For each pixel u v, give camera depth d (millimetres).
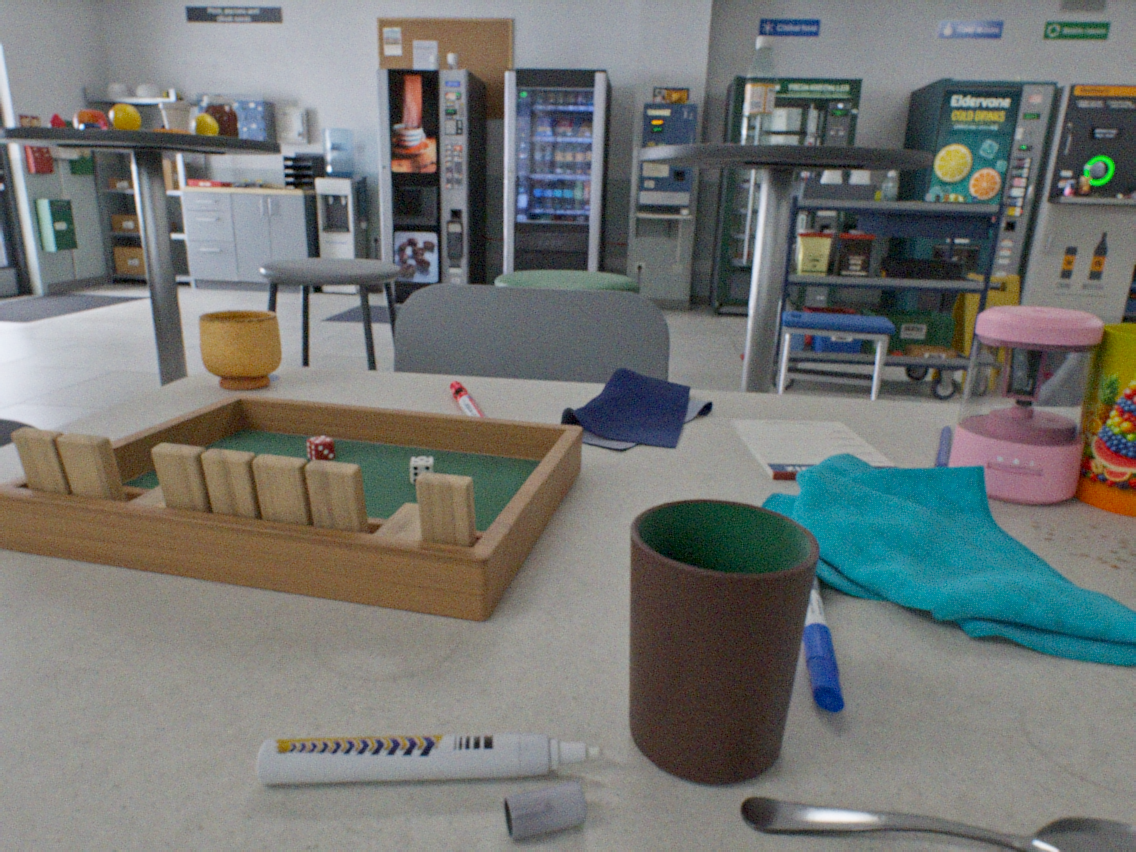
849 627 394
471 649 365
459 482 384
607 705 328
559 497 531
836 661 347
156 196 2019
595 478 590
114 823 261
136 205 7455
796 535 294
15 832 256
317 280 1837
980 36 6283
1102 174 5750
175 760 290
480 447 608
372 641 369
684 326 5937
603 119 5889
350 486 398
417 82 6034
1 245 6252
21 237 6350
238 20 6865
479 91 6462
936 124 5800
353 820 265
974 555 459
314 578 403
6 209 6246
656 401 771
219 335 777
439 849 254
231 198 6807
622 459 634
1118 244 5810
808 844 261
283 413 640
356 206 6953
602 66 6656
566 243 6171
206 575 418
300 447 612
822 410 801
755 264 1906
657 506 308
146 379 3866
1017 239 5968
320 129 7063
